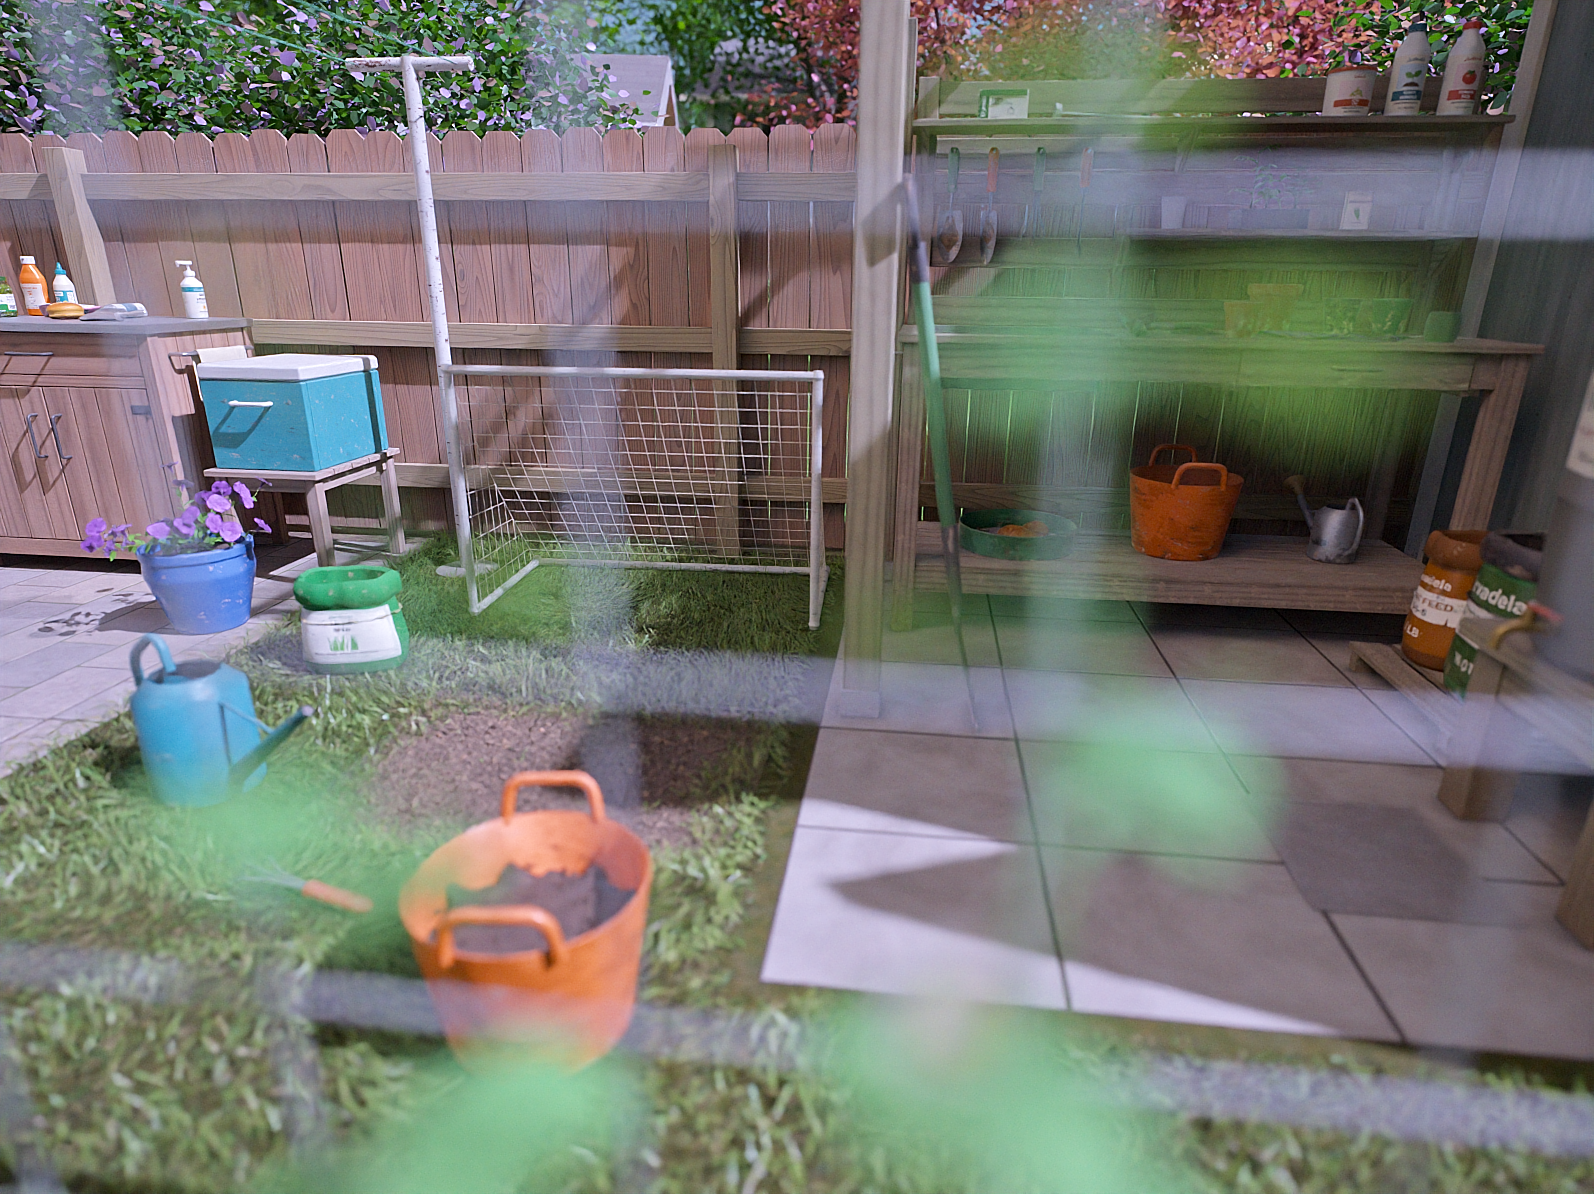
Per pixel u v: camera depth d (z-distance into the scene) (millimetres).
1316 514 2851
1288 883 1678
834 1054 210
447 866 221
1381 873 1699
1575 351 2439
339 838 163
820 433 2663
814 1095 1191
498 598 180
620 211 3307
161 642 1899
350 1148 1154
